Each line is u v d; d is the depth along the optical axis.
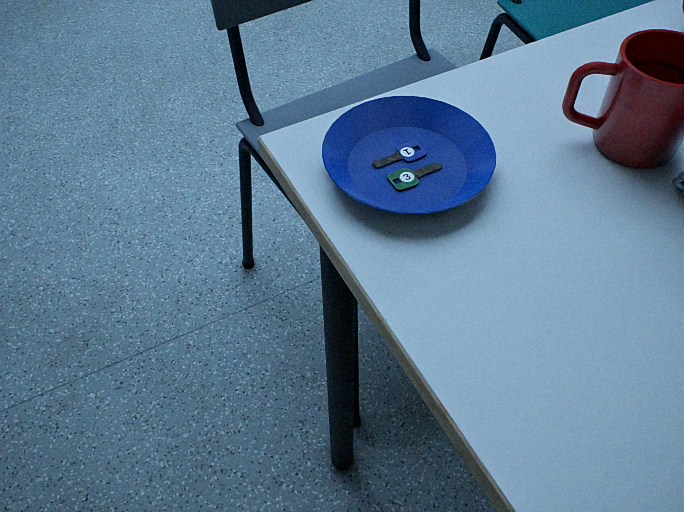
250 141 1.043
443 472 1.150
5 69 1.905
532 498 0.393
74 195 1.581
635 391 0.437
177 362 1.290
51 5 2.125
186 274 1.428
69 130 1.733
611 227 0.530
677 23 0.718
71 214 1.541
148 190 1.591
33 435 1.195
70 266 1.443
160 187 1.597
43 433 1.197
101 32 2.025
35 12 2.099
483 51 1.411
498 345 0.460
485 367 0.449
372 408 1.227
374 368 1.280
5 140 1.708
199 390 1.251
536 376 0.445
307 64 1.917
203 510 1.109
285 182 0.572
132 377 1.269
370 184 0.557
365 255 0.512
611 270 0.502
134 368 1.282
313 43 1.985
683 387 0.439
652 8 0.737
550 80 0.654
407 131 0.600
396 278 0.498
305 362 1.289
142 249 1.473
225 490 1.131
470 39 1.996
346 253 0.513
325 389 1.252
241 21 0.967
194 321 1.351
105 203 1.564
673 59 0.558
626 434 0.418
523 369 0.448
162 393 1.247
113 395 1.245
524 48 0.689
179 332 1.334
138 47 1.974
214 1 0.928
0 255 1.463
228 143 1.698
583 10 1.281
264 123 1.070
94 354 1.302
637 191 0.555
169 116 1.768
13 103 1.805
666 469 0.404
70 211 1.547
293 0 0.993
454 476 1.145
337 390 0.913
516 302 0.483
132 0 2.143
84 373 1.275
